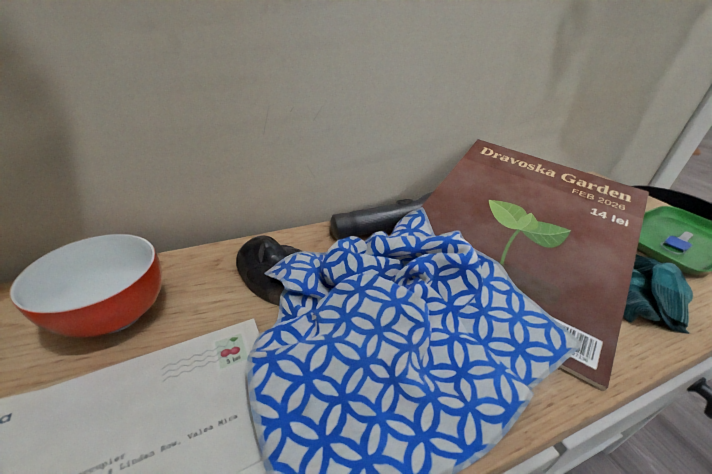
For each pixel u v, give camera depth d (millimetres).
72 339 261
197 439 202
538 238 333
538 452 225
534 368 251
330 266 285
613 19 432
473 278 271
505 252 322
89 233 332
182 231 369
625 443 667
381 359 227
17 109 259
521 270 308
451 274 279
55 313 214
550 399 236
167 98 293
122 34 258
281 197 392
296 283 279
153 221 350
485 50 386
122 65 268
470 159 423
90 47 255
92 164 299
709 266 360
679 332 290
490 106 435
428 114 405
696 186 1679
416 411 219
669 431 690
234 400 223
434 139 430
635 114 563
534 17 386
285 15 291
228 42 287
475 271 269
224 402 221
